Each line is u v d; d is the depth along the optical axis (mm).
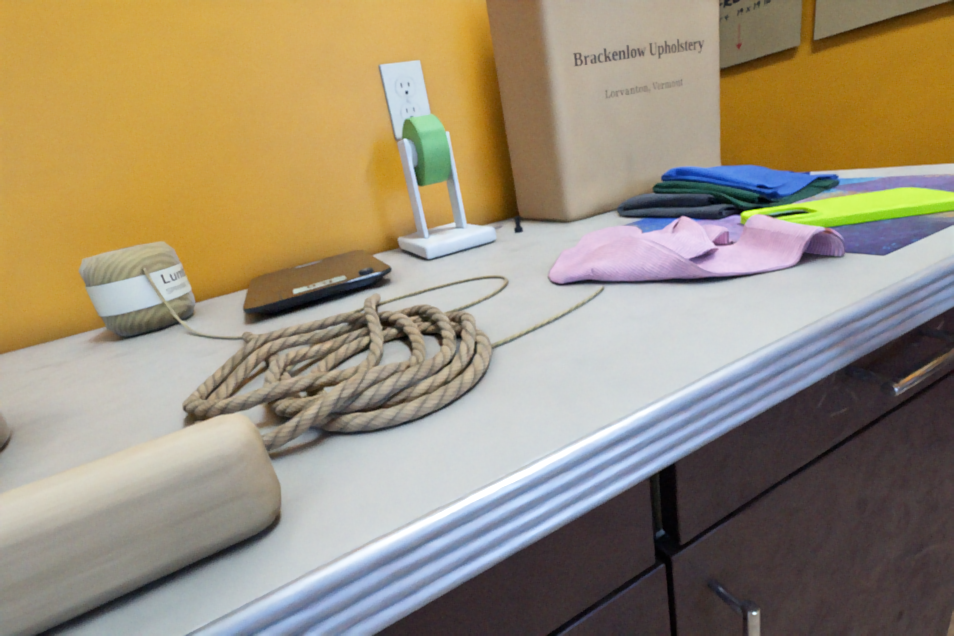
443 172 614
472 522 165
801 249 315
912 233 334
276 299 469
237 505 155
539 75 613
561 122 612
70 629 144
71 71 544
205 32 588
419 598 161
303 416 210
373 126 699
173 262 529
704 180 567
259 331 430
